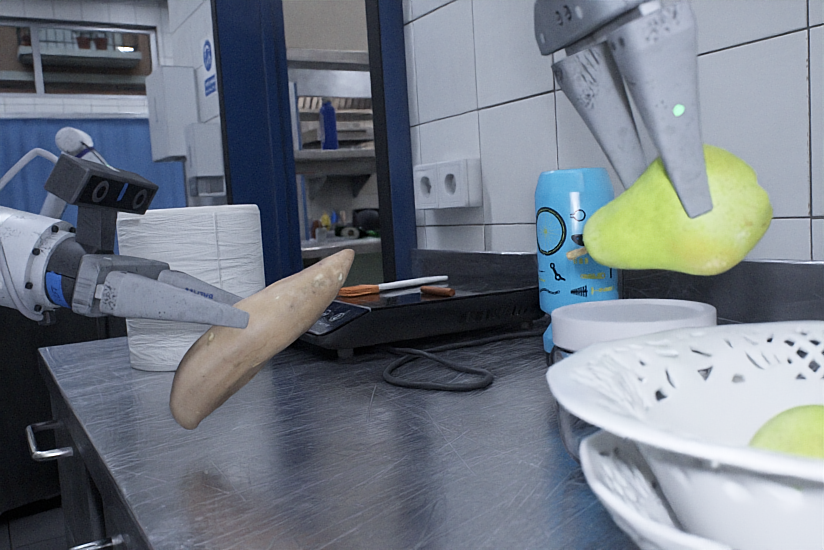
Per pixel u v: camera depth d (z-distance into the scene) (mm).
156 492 511
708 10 891
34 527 2646
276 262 2478
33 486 2733
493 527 423
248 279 963
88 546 667
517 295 1031
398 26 1486
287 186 2485
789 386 397
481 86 1289
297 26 3169
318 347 1028
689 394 387
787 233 834
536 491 471
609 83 436
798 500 245
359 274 3372
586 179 669
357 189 6988
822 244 800
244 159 2407
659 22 325
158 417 709
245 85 2397
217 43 2352
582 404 286
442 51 1381
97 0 5884
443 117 1401
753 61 848
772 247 851
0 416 2641
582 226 669
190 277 646
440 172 1358
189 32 2816
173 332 921
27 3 5639
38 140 5016
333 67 3361
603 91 436
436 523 433
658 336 417
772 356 405
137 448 615
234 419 685
